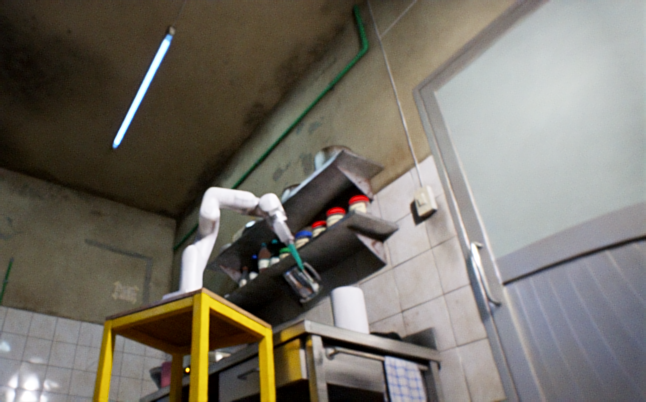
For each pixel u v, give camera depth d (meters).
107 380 1.390
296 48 2.969
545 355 1.328
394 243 1.963
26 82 3.290
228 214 3.611
